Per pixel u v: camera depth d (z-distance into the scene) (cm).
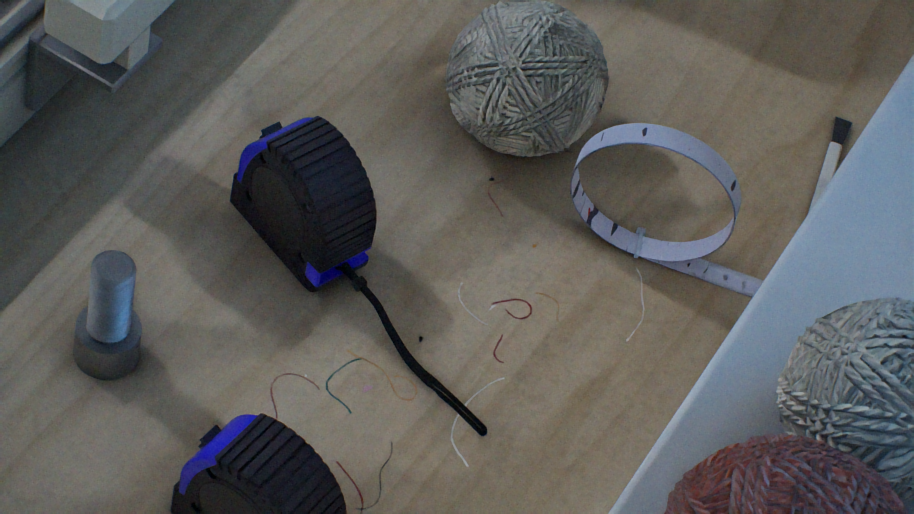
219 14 117.8
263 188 106.7
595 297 110.8
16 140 110.4
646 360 109.0
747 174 117.5
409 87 117.0
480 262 110.8
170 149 111.7
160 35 116.2
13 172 109.1
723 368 66.0
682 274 112.6
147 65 114.8
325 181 104.0
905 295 68.9
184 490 97.1
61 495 98.8
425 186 113.1
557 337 108.9
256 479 93.2
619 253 112.7
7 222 107.3
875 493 56.9
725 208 115.8
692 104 119.8
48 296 105.1
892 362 60.7
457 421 104.9
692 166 117.1
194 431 102.1
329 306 107.6
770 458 57.0
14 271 105.6
